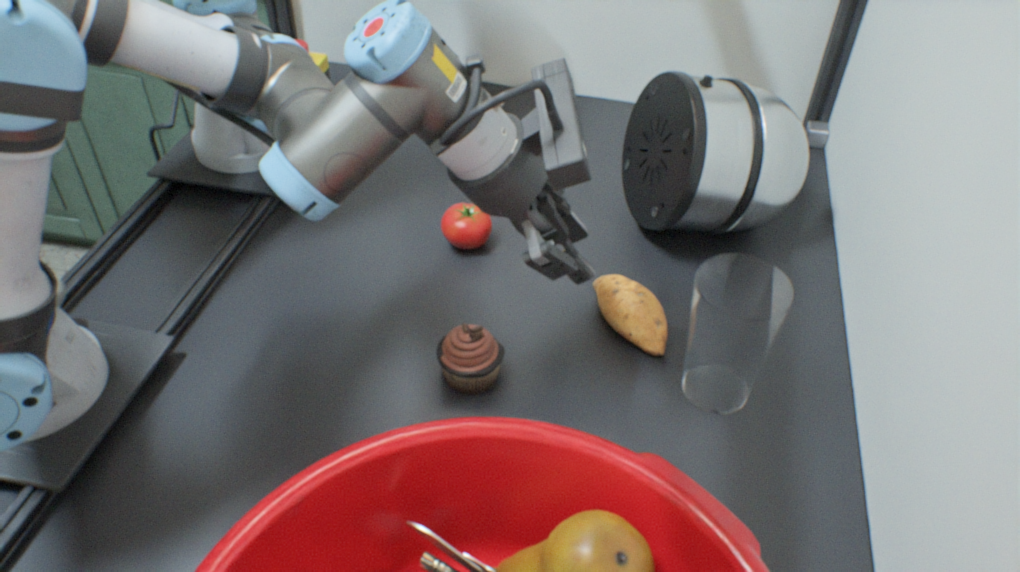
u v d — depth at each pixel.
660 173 0.910
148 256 0.926
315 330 0.846
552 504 0.614
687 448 0.747
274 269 0.915
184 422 0.752
